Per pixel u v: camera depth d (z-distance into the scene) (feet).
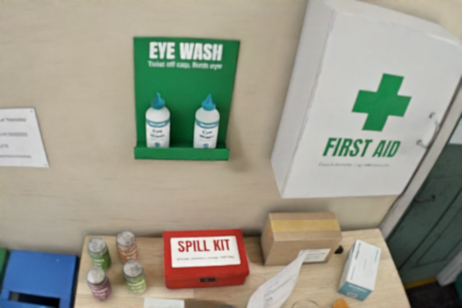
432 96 2.328
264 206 3.747
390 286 3.581
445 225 5.199
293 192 2.888
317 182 2.837
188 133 2.963
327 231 3.520
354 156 2.675
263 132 3.060
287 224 3.548
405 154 2.732
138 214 3.646
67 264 3.836
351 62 2.097
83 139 2.909
